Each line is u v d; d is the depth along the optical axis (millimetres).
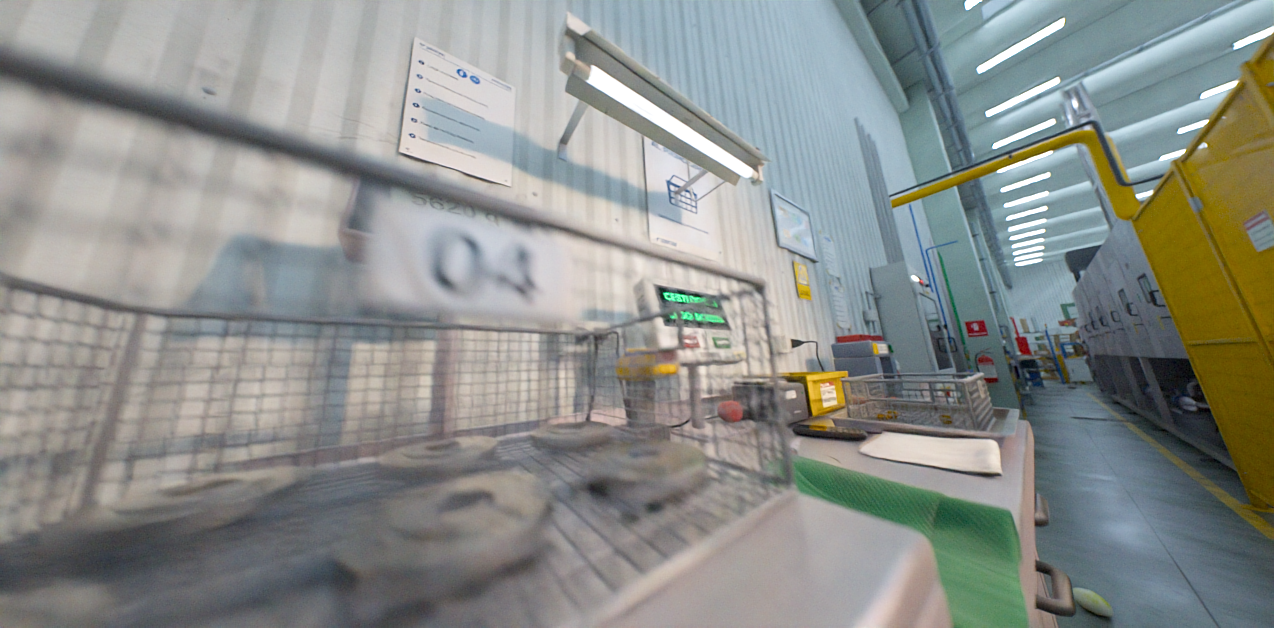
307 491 60
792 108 1950
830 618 92
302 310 65
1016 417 551
